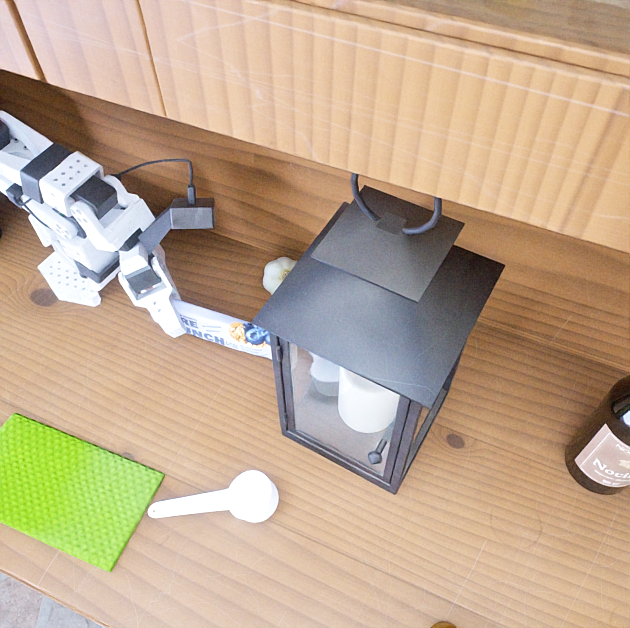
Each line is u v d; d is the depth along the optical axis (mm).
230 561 582
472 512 606
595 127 186
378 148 226
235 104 238
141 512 602
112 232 616
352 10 194
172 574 575
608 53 174
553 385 686
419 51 191
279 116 234
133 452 644
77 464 630
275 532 597
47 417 668
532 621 551
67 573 577
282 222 743
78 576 575
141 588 569
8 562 583
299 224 733
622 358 681
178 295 717
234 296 759
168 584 571
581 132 189
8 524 596
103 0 226
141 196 822
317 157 242
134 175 793
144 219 643
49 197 604
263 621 552
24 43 261
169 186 780
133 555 585
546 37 179
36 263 791
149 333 729
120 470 627
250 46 215
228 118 246
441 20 185
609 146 189
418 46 190
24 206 642
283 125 237
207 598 564
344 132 227
